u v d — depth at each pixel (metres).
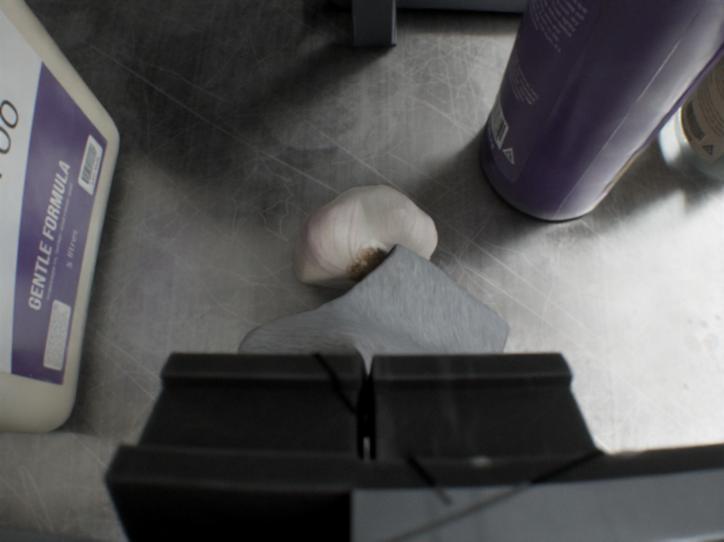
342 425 0.064
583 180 0.269
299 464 0.054
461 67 0.352
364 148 0.336
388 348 0.166
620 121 0.216
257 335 0.195
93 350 0.304
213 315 0.308
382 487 0.052
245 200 0.328
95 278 0.317
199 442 0.062
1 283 0.217
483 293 0.308
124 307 0.311
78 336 0.285
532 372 0.069
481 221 0.320
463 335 0.274
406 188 0.328
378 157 0.334
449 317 0.272
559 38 0.198
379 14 0.328
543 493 0.050
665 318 0.300
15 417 0.233
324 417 0.066
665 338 0.297
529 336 0.300
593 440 0.061
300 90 0.350
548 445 0.060
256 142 0.339
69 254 0.273
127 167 0.338
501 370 0.070
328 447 0.061
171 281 0.315
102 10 0.378
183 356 0.073
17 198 0.226
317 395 0.069
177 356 0.073
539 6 0.202
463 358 0.072
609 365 0.294
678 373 0.291
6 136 0.214
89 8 0.379
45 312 0.252
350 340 0.162
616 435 0.283
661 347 0.296
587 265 0.311
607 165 0.254
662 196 0.323
